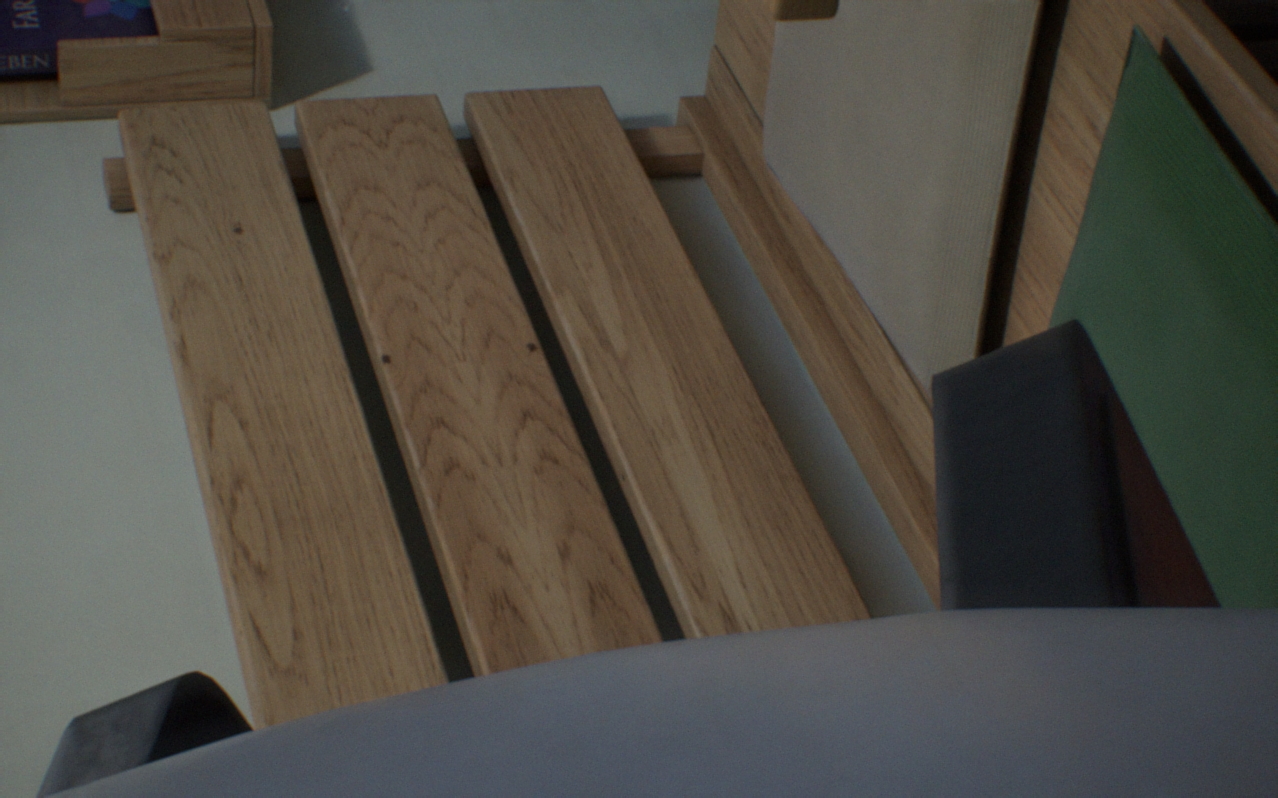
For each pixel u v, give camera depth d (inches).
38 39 75.34
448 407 63.46
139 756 2.82
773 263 71.24
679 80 81.30
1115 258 49.76
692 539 60.42
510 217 71.46
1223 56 48.52
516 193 71.58
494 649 56.67
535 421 63.39
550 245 69.68
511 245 72.81
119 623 58.71
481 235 69.71
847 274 68.01
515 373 64.88
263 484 60.32
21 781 54.52
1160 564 2.47
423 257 68.56
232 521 59.15
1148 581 2.36
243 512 59.44
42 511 61.52
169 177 70.31
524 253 70.26
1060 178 55.24
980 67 55.56
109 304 68.47
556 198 71.59
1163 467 48.57
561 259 69.20
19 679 56.94
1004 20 54.72
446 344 65.54
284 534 58.98
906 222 59.79
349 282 68.04
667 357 66.14
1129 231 49.15
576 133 74.49
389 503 60.29
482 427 62.96
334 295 69.92
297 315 65.84
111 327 67.67
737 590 59.14
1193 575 2.66
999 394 2.54
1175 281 47.71
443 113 74.61
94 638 58.23
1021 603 2.24
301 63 79.60
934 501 63.53
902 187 59.73
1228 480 46.31
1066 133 54.78
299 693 54.91
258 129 72.78
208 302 65.88
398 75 79.66
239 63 75.81
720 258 73.44
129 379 65.98
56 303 68.25
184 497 62.50
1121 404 2.69
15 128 74.86
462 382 64.34
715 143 76.03
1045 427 2.45
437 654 56.36
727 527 60.92
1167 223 47.86
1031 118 56.36
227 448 61.24
